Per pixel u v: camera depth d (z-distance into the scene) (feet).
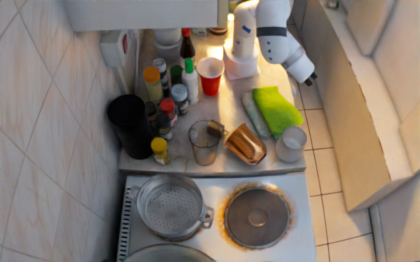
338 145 5.572
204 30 3.968
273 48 2.246
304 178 2.596
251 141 2.564
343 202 4.885
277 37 2.202
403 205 3.547
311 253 2.032
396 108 4.266
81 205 1.737
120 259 2.077
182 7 1.675
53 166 1.438
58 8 1.571
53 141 1.475
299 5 8.424
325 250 4.219
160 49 3.573
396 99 4.285
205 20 1.742
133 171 2.705
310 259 1.991
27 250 0.997
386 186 3.620
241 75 3.446
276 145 2.657
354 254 4.023
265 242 2.146
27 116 1.229
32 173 1.208
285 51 2.256
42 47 1.400
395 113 4.242
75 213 1.622
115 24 1.773
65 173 1.575
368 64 5.123
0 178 0.941
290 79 7.339
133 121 2.300
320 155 5.740
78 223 1.637
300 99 6.865
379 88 4.674
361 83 4.791
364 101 4.544
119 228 2.496
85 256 1.628
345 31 5.857
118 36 2.323
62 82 1.638
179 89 2.889
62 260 1.304
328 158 5.664
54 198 1.387
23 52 1.213
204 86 3.169
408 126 3.691
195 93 3.087
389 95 4.537
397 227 3.537
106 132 2.413
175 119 2.956
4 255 0.814
